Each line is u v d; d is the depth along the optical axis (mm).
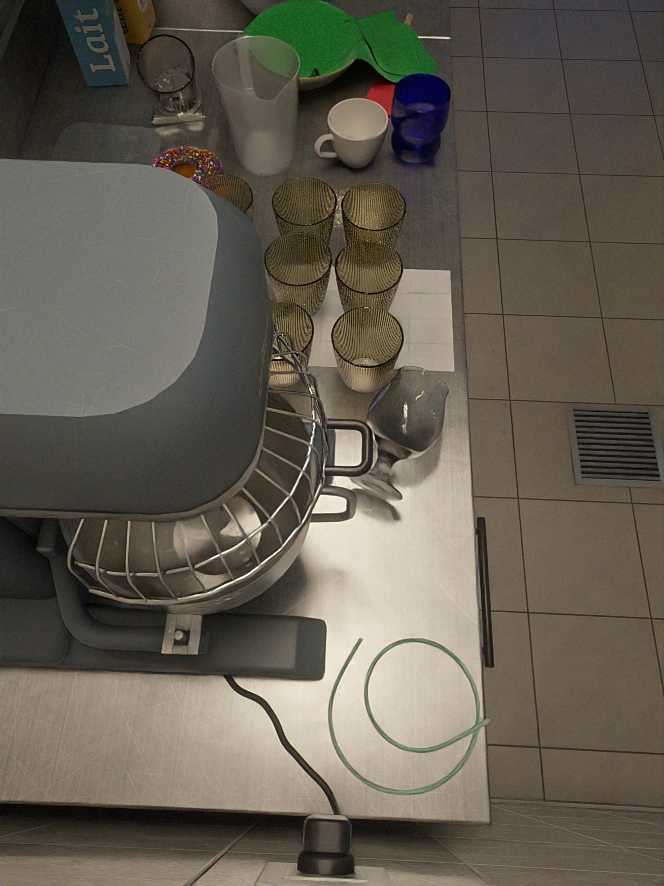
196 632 575
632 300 2025
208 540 718
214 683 693
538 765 1470
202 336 319
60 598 593
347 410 834
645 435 1823
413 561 750
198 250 342
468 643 712
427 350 874
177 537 719
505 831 810
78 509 372
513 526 1709
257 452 394
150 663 660
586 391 1885
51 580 654
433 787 648
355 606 728
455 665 702
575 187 2227
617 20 2610
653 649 1579
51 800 647
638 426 1831
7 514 386
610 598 1630
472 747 664
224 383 328
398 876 468
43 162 368
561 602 1625
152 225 349
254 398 364
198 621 579
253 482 728
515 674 1552
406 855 570
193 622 579
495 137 2330
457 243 954
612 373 1911
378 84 1091
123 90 1091
